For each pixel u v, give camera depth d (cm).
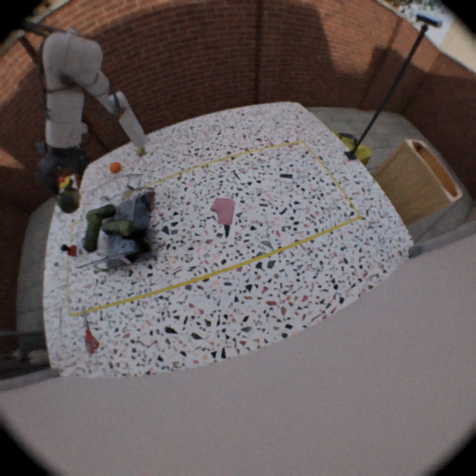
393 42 95.4
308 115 82.1
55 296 44.5
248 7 77.9
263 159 66.0
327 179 61.5
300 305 44.3
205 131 76.0
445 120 161.5
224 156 67.4
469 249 18.8
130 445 8.8
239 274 48.5
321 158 66.4
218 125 77.7
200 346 40.6
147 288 47.2
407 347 13.1
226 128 76.2
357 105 241.8
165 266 49.9
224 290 46.8
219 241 52.6
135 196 49.1
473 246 18.0
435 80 129.8
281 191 59.3
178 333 42.0
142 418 15.4
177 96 162.6
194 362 38.7
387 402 7.9
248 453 8.4
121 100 48.0
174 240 53.2
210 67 140.3
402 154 83.4
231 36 108.7
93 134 149.4
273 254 50.5
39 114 80.4
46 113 11.6
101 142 167.5
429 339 11.3
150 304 45.2
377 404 8.4
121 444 8.6
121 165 70.4
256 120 78.8
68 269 49.4
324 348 26.2
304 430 9.6
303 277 47.4
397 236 51.0
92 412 14.5
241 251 51.2
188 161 67.2
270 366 27.9
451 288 15.5
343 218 54.5
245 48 126.2
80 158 24.1
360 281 45.7
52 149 17.0
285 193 58.9
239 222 54.9
